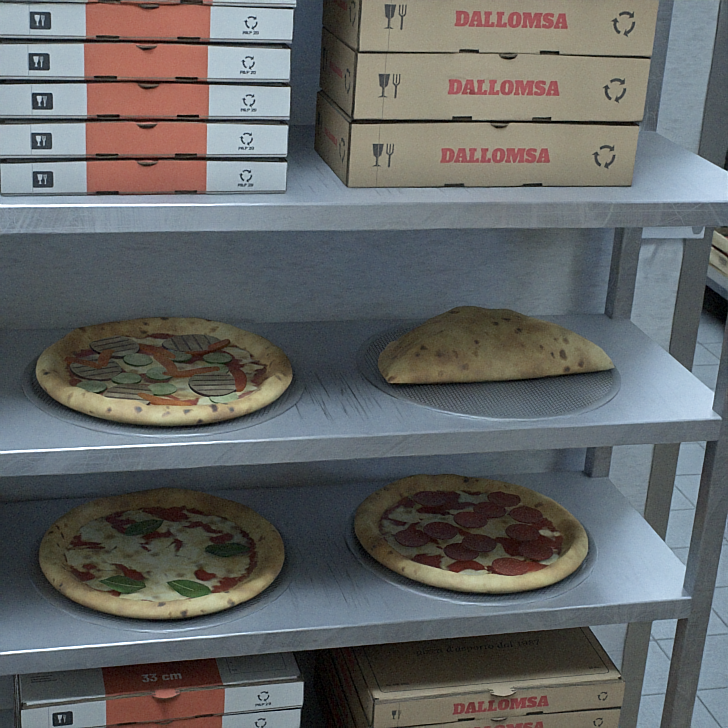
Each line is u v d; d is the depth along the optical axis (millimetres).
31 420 1544
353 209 1461
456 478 1970
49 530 1759
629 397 1707
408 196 1494
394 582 1739
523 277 1960
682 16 1874
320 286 1894
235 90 1423
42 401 1585
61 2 1351
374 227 1474
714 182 1632
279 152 1455
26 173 1397
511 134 1531
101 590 1670
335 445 1558
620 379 1750
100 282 1820
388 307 1929
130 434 1520
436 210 1484
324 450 1557
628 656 2251
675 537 3862
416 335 1732
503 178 1548
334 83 1553
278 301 1888
